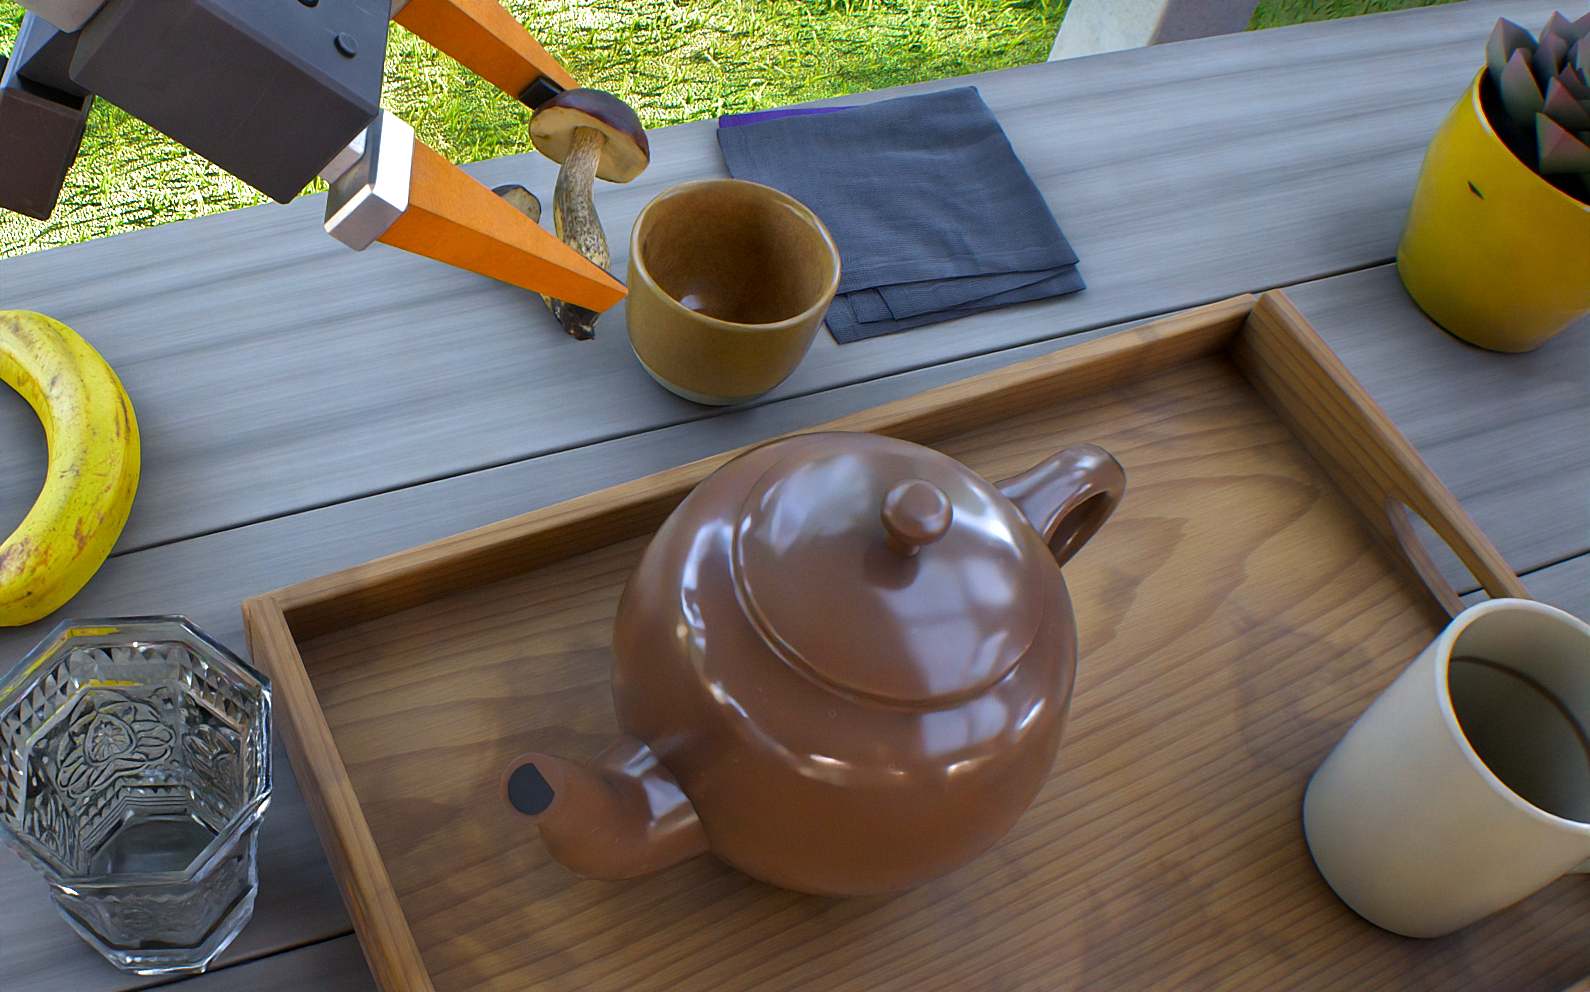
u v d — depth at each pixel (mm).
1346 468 587
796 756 419
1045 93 734
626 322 614
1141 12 1100
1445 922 474
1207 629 560
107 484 569
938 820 424
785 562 425
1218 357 632
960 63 1894
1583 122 560
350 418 621
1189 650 555
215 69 347
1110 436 609
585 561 575
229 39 340
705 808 449
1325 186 704
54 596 557
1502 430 624
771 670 423
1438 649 445
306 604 538
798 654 415
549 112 427
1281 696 544
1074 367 599
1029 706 421
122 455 577
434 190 375
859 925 499
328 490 602
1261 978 487
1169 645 556
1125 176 703
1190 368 629
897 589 417
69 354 601
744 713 425
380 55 364
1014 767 422
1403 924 484
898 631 412
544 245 397
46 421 597
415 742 535
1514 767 492
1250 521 587
